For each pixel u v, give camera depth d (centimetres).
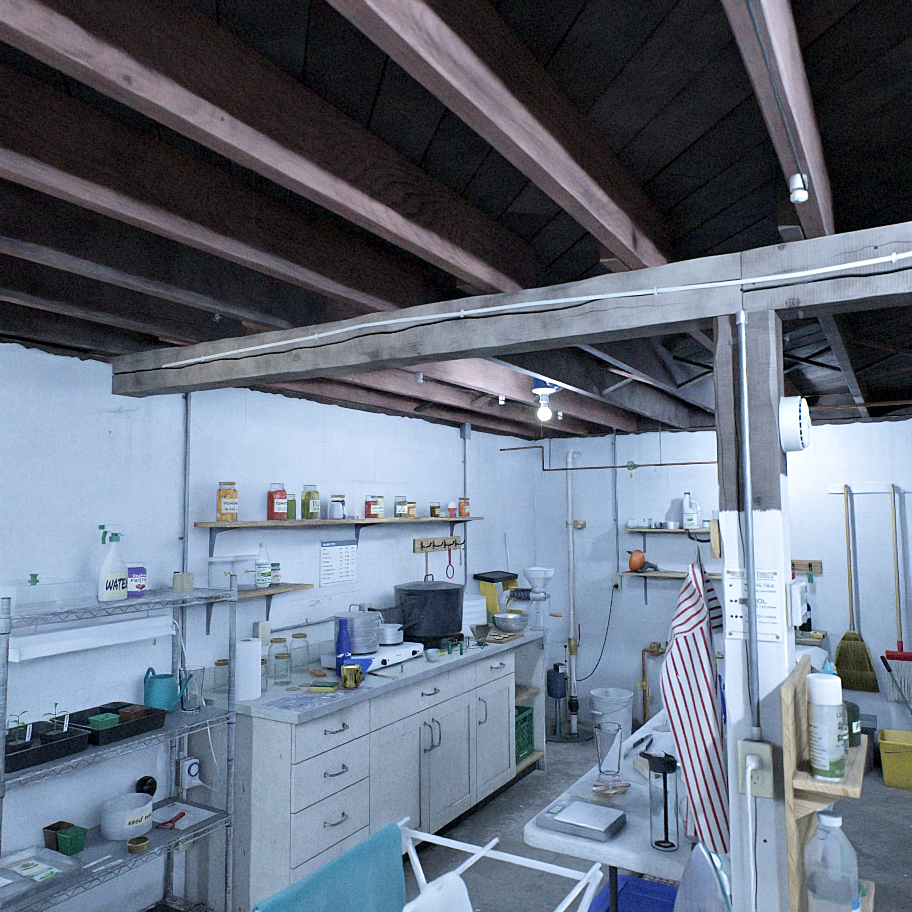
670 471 575.1
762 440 173.4
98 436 289.4
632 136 162.9
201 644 327.1
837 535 515.4
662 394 520.5
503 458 584.2
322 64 135.9
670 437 576.8
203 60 121.2
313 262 204.3
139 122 155.8
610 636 590.5
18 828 257.1
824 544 519.0
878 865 355.0
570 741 544.3
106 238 196.3
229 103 125.6
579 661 602.1
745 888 169.3
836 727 153.0
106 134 151.6
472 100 113.0
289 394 384.1
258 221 187.1
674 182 185.9
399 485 461.3
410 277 245.2
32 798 261.6
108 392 293.8
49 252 182.8
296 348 248.5
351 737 318.0
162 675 297.9
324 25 125.0
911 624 490.5
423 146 166.9
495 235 208.4
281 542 371.9
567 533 590.4
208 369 267.9
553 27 126.0
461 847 155.3
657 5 120.6
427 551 473.7
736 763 171.9
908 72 139.5
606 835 207.4
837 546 514.9
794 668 173.8
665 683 183.1
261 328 252.3
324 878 139.3
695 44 130.8
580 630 603.2
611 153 168.7
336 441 411.6
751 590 170.5
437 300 268.3
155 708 274.1
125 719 265.2
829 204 177.4
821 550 519.7
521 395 420.4
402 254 237.1
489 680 424.2
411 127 158.6
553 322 201.8
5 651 219.3
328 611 399.8
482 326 212.7
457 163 175.2
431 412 492.1
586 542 605.4
